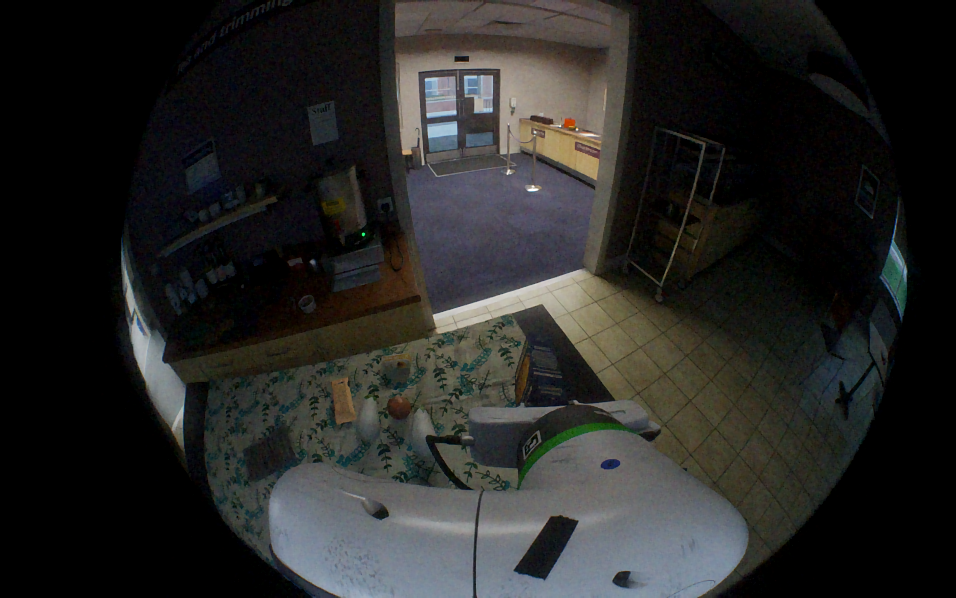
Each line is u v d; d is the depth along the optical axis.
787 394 1.331
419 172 5.462
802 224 2.758
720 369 1.706
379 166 1.339
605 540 0.054
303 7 0.640
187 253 0.835
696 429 1.339
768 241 3.463
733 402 1.439
